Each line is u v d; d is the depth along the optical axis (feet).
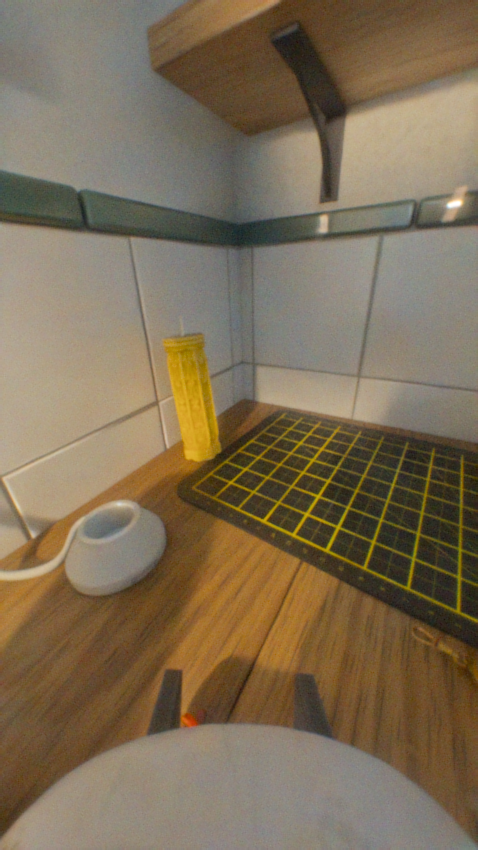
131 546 0.604
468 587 0.571
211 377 1.280
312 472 0.926
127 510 0.685
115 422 0.897
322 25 0.597
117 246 0.774
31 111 0.582
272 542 0.688
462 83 0.767
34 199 0.587
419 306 0.996
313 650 0.495
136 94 0.754
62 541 0.726
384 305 1.048
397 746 0.389
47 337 0.675
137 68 0.741
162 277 0.925
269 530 0.720
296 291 1.188
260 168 1.095
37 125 0.595
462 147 0.814
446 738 0.394
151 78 0.779
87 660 0.493
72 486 0.812
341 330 1.159
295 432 1.166
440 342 1.006
